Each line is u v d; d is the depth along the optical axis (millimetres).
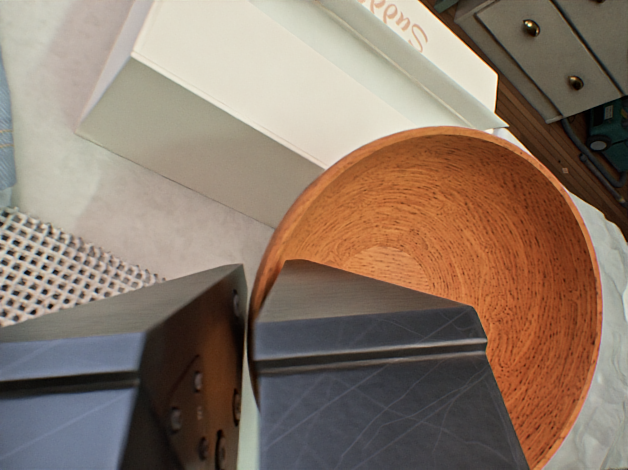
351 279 90
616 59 2196
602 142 2839
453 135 147
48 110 200
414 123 254
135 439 52
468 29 2298
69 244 196
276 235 130
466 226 189
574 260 173
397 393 52
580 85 2347
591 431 400
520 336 189
